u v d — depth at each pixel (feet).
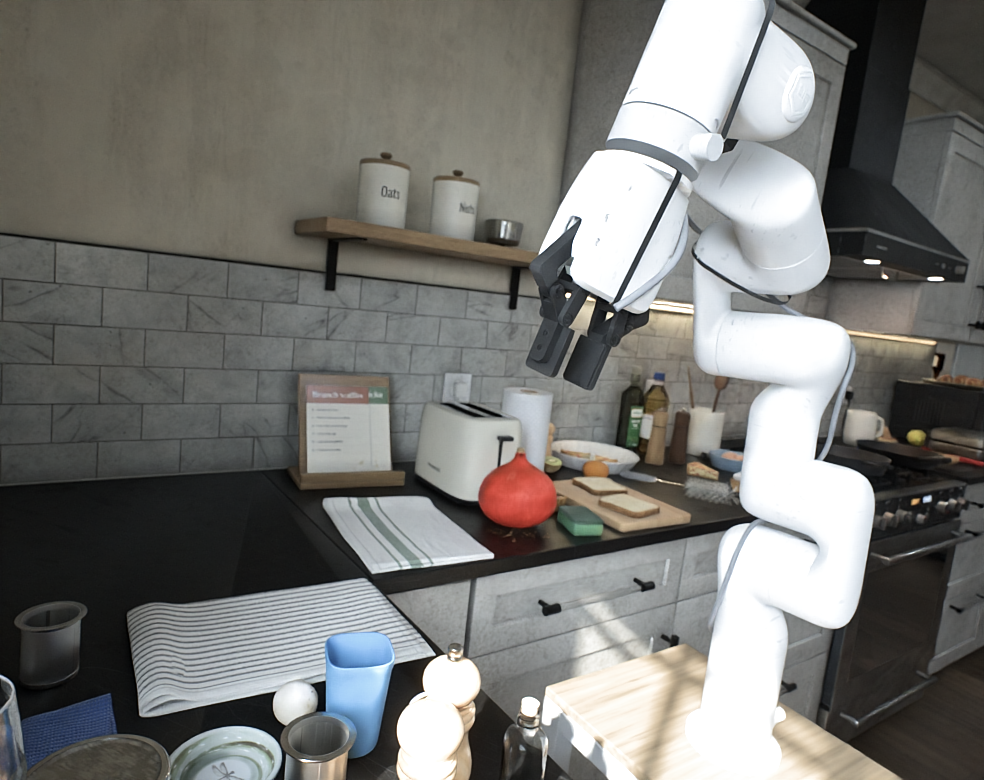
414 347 5.497
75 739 1.922
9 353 3.920
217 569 3.193
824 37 6.173
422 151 5.255
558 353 1.596
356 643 2.131
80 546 3.285
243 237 4.587
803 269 2.270
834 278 9.048
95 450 4.268
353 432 4.940
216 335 4.573
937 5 7.660
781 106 1.644
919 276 7.708
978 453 8.813
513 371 6.147
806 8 7.635
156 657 2.315
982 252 9.132
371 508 4.258
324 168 4.828
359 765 1.989
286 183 4.690
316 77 4.681
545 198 6.043
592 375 1.694
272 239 4.703
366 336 5.229
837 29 7.336
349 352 5.170
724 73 1.498
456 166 5.455
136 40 4.032
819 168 6.506
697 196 5.569
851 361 2.542
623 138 1.543
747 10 1.475
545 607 3.949
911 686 7.845
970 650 9.103
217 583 3.050
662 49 1.512
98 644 2.469
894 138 7.632
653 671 3.506
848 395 9.777
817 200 2.095
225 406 4.693
